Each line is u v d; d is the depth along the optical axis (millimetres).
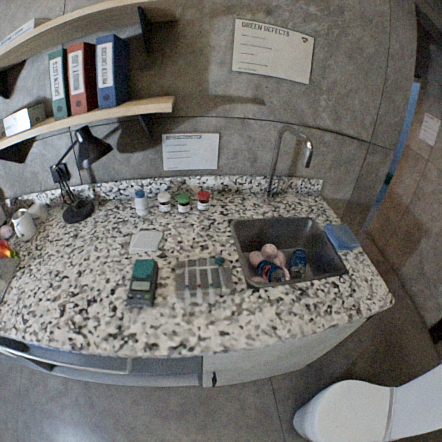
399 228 1713
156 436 783
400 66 489
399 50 427
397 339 1195
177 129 703
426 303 1275
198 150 762
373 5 291
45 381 864
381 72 537
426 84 877
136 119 654
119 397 934
